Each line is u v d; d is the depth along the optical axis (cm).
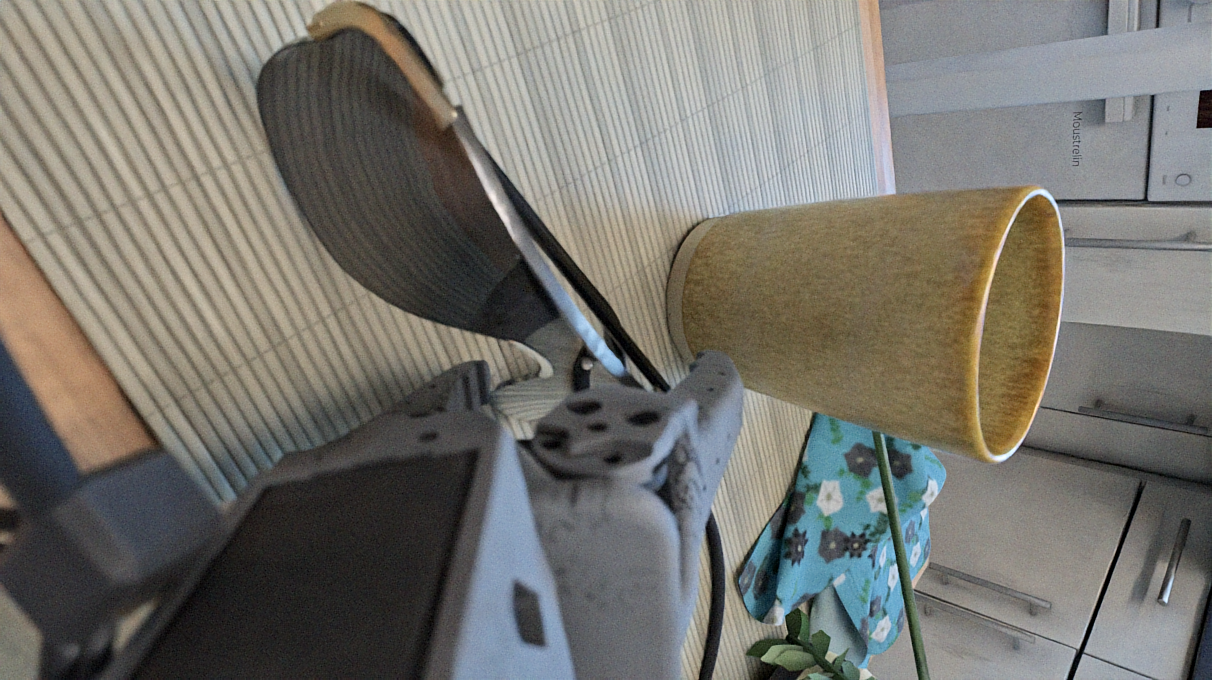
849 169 34.5
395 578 5.9
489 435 7.9
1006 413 22.9
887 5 56.4
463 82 19.0
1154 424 146.5
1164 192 104.5
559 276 22.4
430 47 18.2
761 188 29.5
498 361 21.2
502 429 8.0
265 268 16.1
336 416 17.9
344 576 6.0
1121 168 107.0
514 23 19.9
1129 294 114.9
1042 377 23.2
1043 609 135.7
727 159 27.6
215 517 6.3
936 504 164.9
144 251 14.4
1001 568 145.8
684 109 25.4
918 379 19.1
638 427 10.5
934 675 131.3
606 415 10.9
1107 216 111.0
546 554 9.2
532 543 8.1
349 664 5.1
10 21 12.5
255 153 15.6
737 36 26.9
